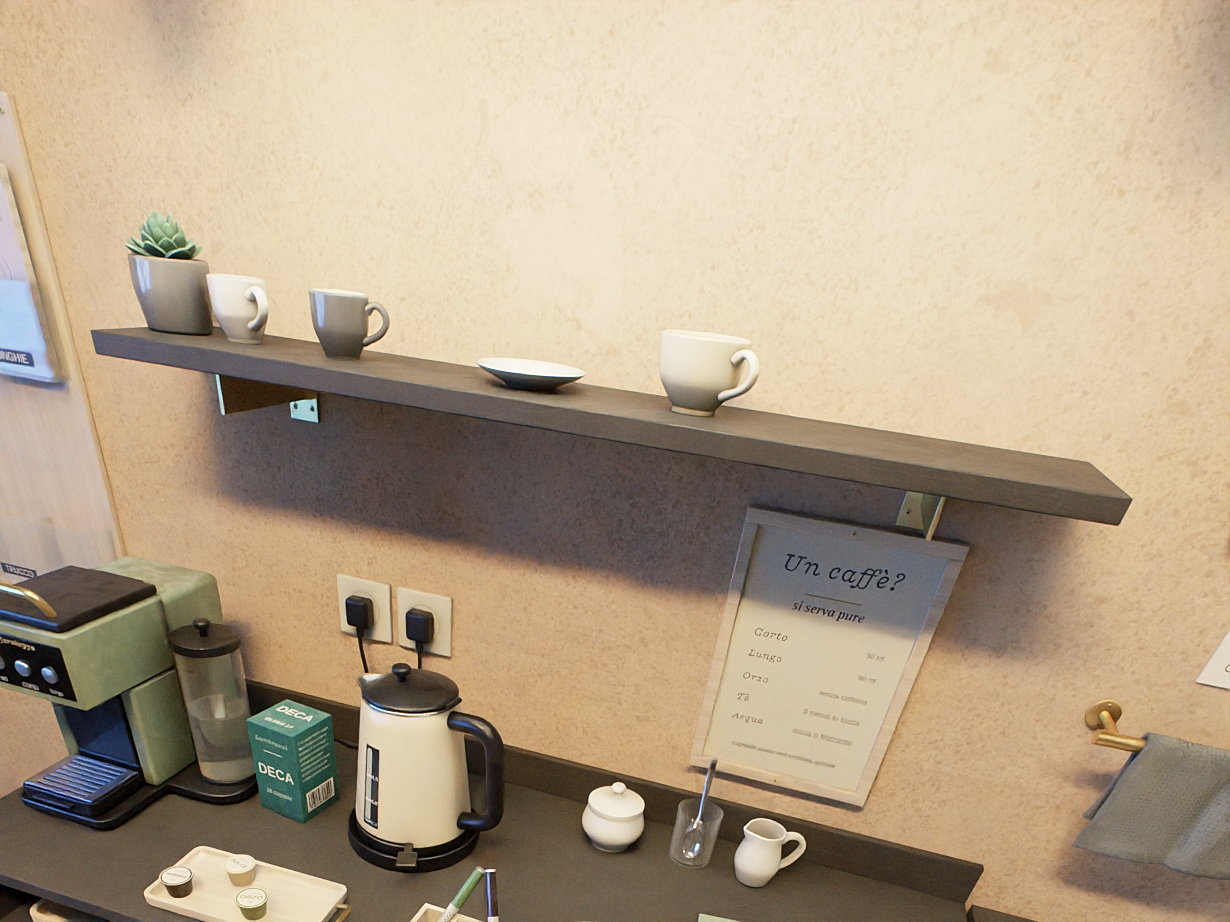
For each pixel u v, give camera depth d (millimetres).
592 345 853
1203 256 671
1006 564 849
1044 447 781
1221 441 736
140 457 1107
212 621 1093
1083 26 620
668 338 724
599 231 793
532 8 714
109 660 943
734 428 725
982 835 1037
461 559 1044
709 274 785
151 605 981
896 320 760
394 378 768
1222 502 762
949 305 741
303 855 1031
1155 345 713
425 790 969
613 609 1018
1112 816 883
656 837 1140
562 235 805
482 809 1154
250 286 828
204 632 1002
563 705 1123
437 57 754
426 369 841
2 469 1180
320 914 937
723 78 701
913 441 769
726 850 1132
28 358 1024
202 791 1087
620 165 758
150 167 889
